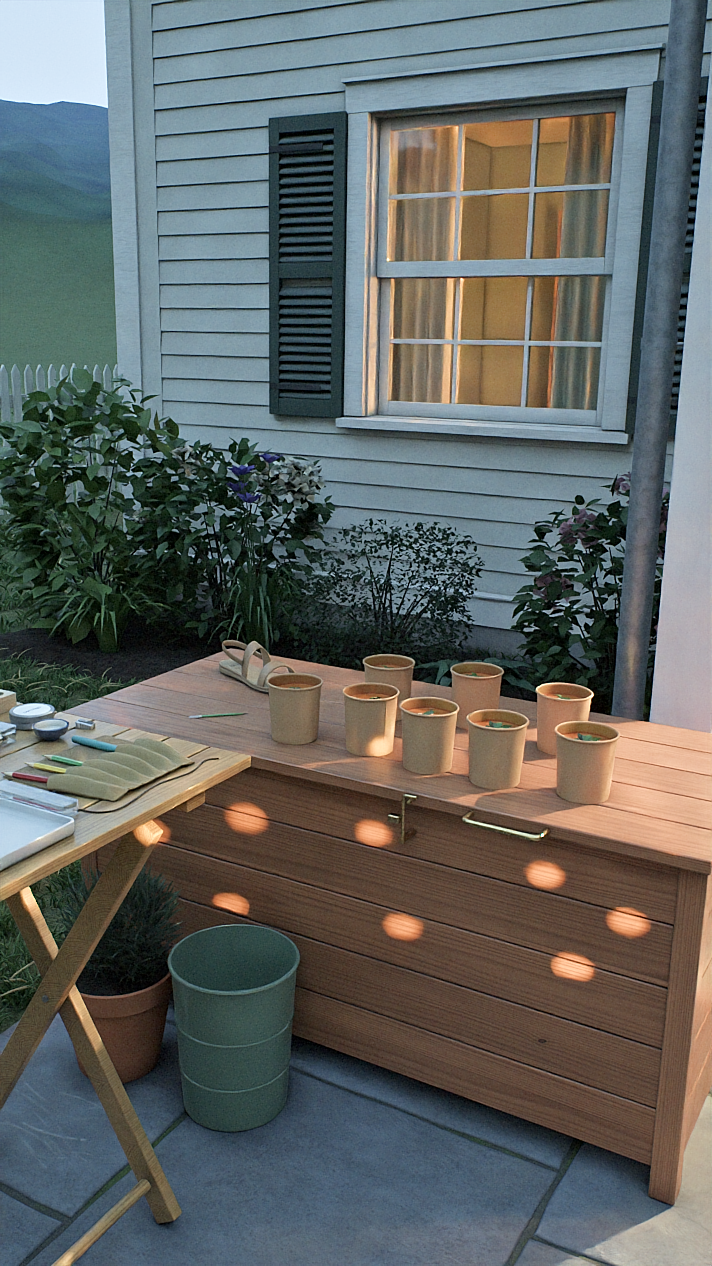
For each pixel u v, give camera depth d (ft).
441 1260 5.309
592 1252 5.373
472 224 25.544
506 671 12.256
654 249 6.847
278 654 14.812
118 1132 5.487
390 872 6.097
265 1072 6.073
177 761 5.019
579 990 5.677
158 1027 6.525
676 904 5.309
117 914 6.359
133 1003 6.277
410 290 15.851
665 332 6.921
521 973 5.825
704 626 6.978
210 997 5.865
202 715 6.889
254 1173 5.834
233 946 6.522
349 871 6.233
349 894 6.267
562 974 5.706
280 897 6.520
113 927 6.582
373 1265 5.273
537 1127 6.211
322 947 6.445
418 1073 6.296
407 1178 5.818
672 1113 5.553
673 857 5.177
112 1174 5.815
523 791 5.844
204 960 6.469
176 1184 5.753
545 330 26.119
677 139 6.648
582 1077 5.777
